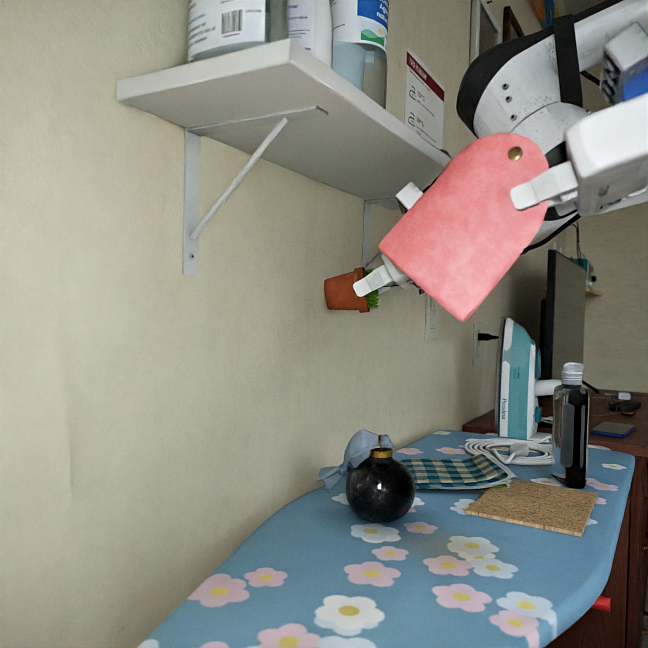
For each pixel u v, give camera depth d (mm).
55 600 506
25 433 477
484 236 496
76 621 525
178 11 606
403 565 558
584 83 2817
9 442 465
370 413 1034
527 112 574
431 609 476
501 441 1095
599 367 2790
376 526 657
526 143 482
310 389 856
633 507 1316
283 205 781
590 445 1254
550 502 747
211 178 657
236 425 711
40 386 486
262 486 761
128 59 553
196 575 658
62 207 498
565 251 2862
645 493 1688
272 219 760
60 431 504
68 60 499
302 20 570
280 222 776
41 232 483
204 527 667
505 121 588
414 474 833
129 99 537
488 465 843
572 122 558
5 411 462
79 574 526
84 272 519
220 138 651
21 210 467
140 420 580
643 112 364
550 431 1438
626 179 432
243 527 729
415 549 596
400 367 1143
